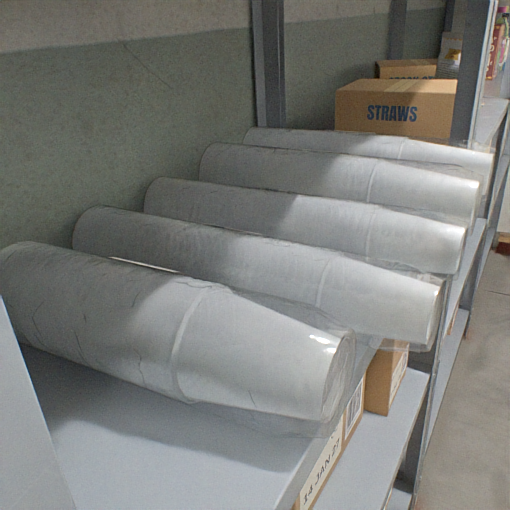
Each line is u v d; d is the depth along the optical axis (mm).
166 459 335
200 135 794
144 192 703
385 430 857
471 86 753
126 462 334
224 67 815
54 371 425
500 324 1950
